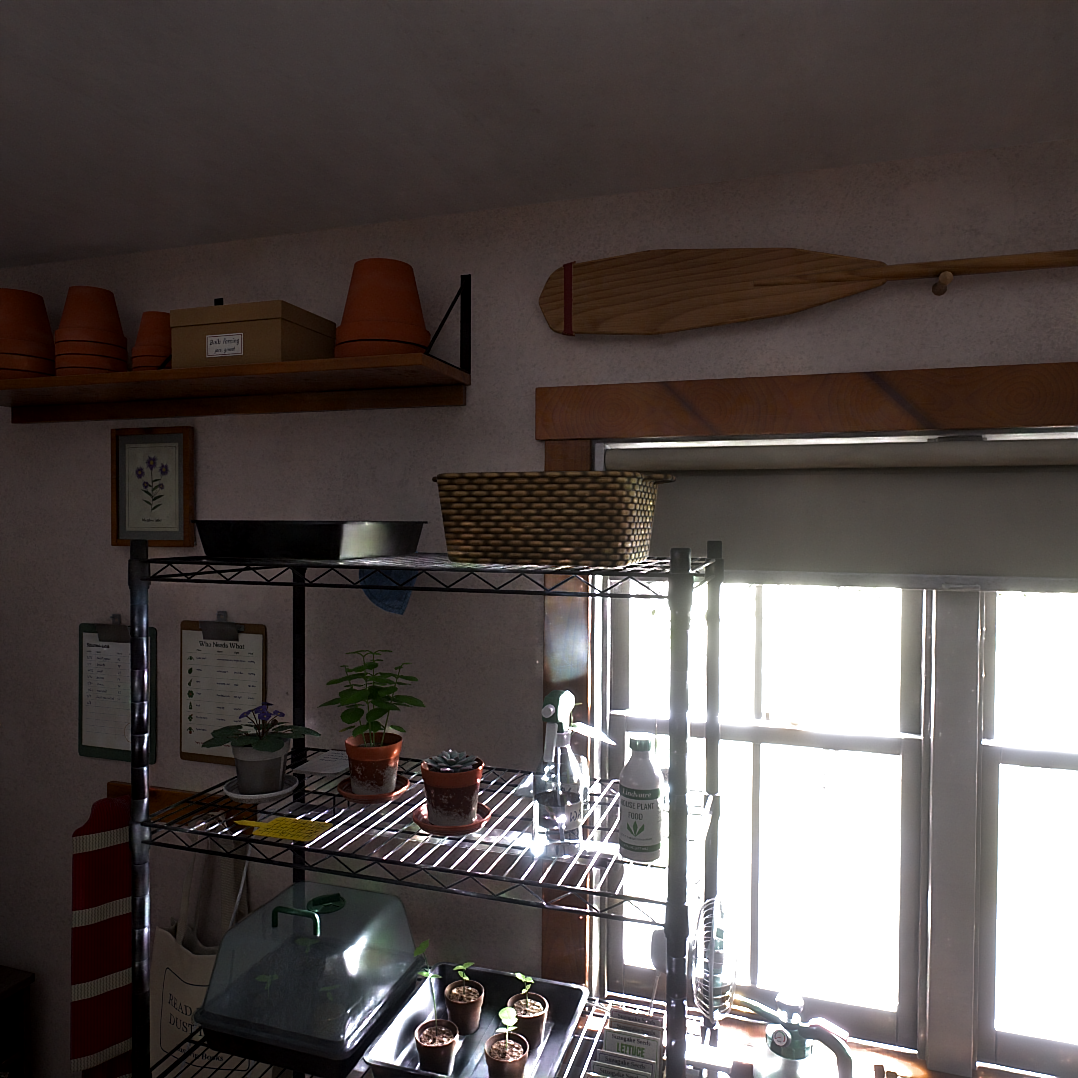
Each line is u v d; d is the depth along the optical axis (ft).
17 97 3.887
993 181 4.358
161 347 5.487
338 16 3.247
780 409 4.649
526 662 5.230
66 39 3.414
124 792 6.195
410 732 5.497
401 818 4.417
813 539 4.709
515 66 3.597
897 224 4.508
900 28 3.304
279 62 3.576
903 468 4.562
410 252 5.436
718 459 4.744
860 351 4.578
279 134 4.245
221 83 3.751
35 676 6.532
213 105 3.952
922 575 4.511
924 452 4.403
